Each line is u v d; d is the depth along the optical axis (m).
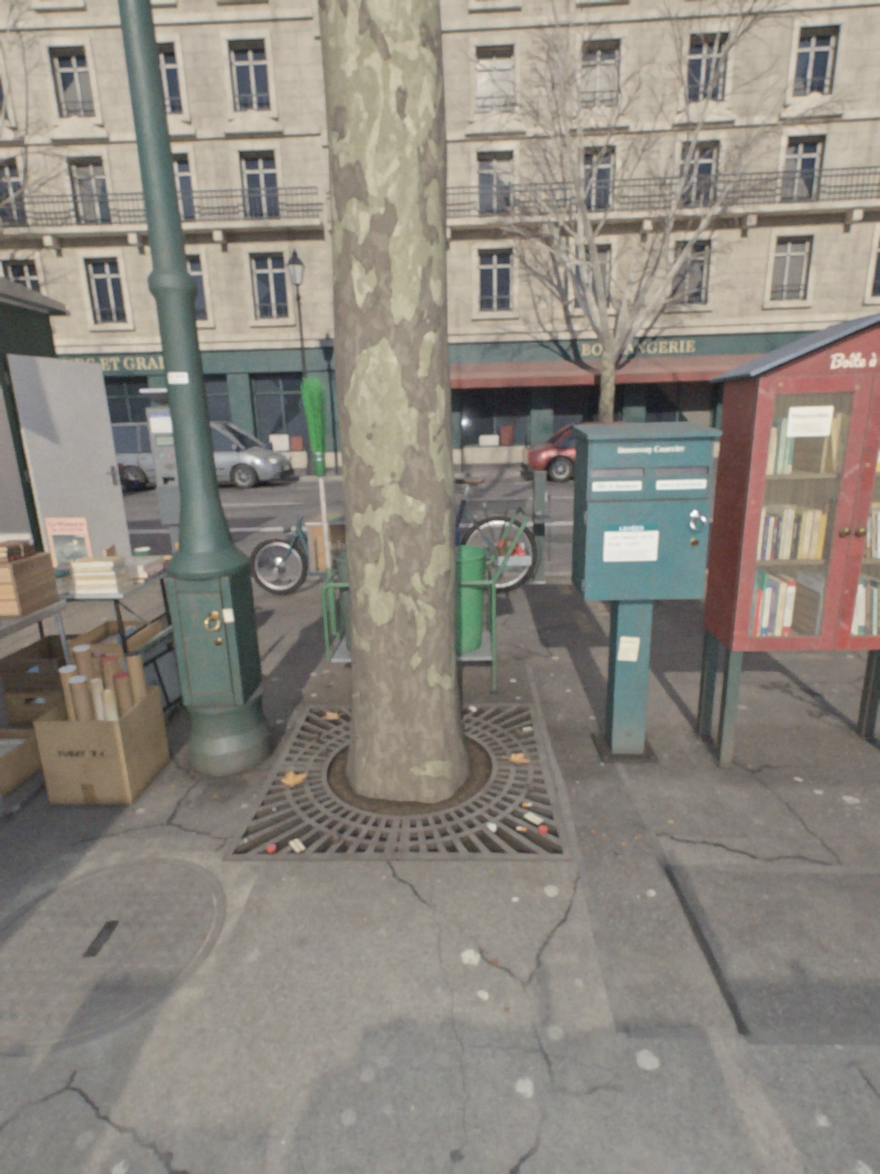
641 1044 1.474
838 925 1.801
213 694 2.606
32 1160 1.282
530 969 1.678
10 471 5.117
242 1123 1.332
